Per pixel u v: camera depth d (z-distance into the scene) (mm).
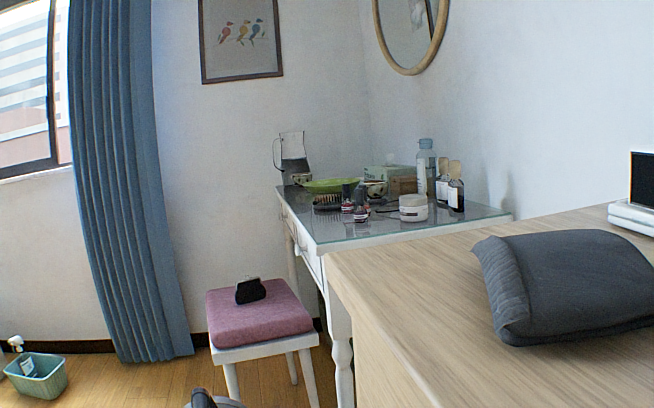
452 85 1022
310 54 1675
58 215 1552
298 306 1114
